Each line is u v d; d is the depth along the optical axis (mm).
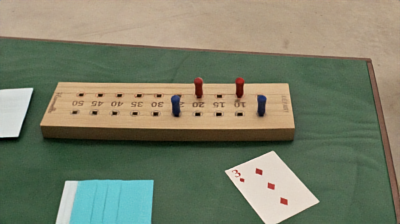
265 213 484
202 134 566
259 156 554
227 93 618
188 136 567
